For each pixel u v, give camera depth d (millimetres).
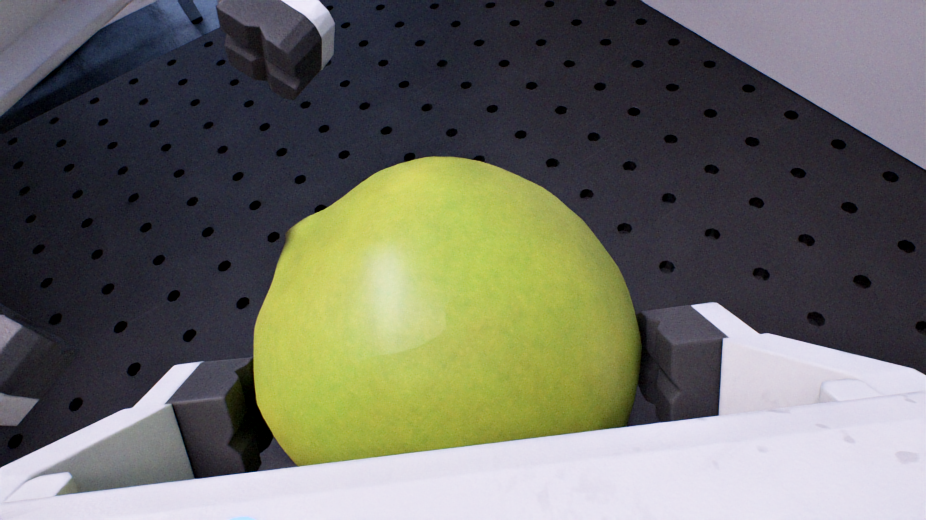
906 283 417
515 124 561
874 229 444
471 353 72
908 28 418
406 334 72
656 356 95
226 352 466
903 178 466
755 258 445
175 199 571
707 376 89
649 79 569
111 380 467
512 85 593
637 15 626
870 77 463
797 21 490
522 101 578
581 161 524
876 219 449
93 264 539
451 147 556
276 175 569
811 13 475
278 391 81
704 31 584
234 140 607
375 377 72
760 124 518
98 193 592
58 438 445
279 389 81
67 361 92
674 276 446
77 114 671
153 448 82
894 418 50
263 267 508
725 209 474
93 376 471
